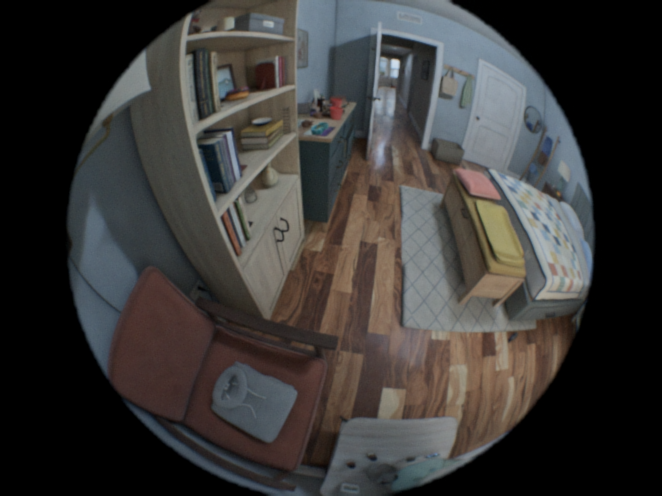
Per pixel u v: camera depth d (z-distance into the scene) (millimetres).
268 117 1101
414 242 1839
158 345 508
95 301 325
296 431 559
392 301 1441
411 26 1870
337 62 2698
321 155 1368
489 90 2223
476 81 2213
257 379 673
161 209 660
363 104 3175
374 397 980
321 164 1417
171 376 519
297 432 557
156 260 696
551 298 899
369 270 1627
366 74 2769
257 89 858
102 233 386
